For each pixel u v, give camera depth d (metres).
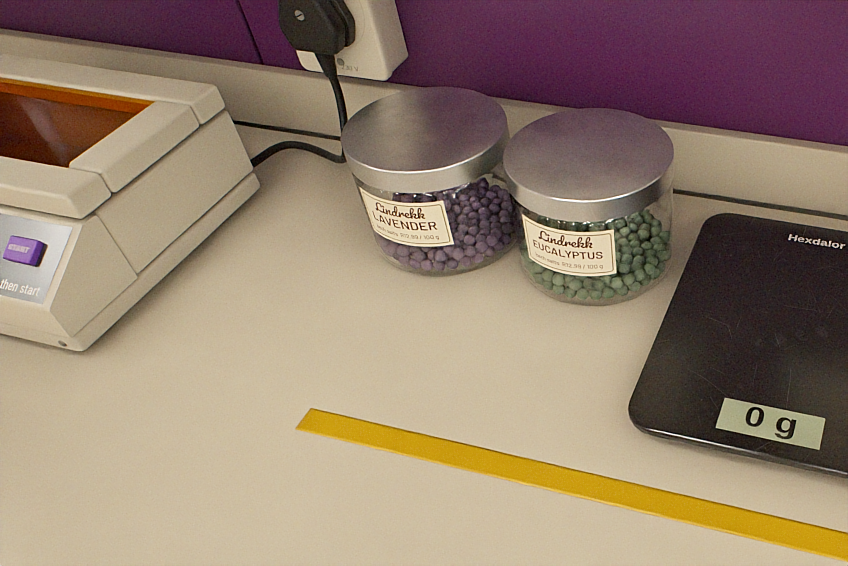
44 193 0.493
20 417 0.495
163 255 0.569
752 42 0.554
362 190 0.542
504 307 0.557
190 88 0.577
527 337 0.537
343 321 0.549
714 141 0.606
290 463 0.468
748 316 0.522
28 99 0.634
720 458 0.467
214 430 0.486
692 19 0.554
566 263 0.527
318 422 0.489
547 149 0.526
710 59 0.572
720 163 0.618
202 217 0.597
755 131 0.603
